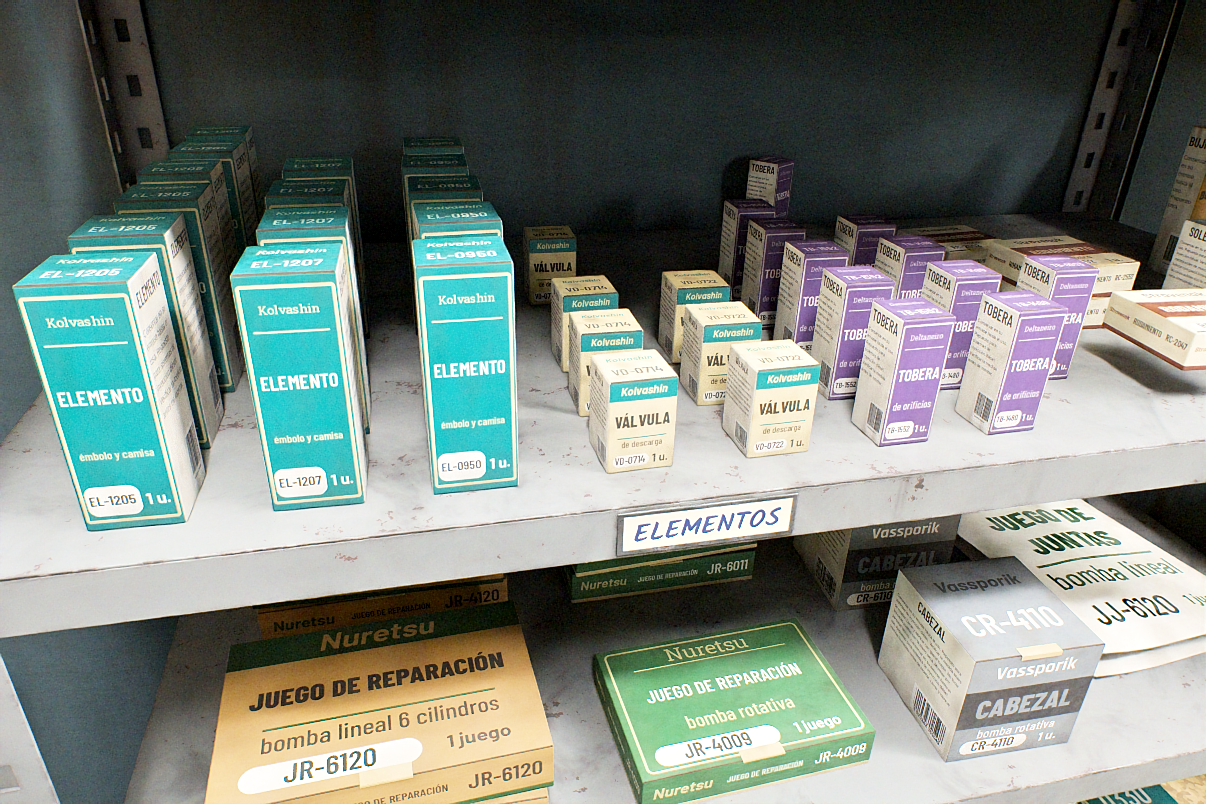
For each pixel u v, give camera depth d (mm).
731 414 444
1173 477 469
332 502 385
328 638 589
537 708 537
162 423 350
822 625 716
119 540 361
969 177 876
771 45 768
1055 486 451
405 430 452
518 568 394
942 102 831
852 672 669
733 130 796
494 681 557
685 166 801
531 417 468
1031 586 619
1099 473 454
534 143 759
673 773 543
